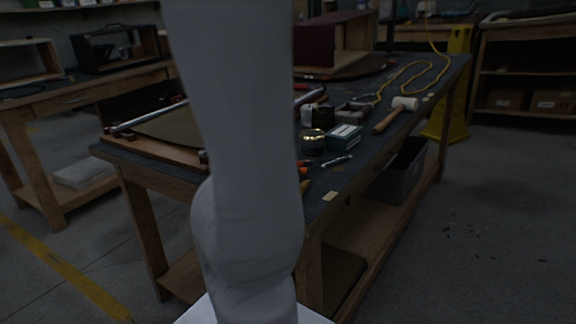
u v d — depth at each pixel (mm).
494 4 3348
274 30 224
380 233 1798
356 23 2173
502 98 3091
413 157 2291
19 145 2075
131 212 1490
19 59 2528
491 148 2847
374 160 1064
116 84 2475
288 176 275
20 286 1934
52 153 3629
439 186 2424
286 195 278
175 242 2138
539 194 2245
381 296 1643
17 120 2042
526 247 1848
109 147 1317
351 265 1565
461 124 2996
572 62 2915
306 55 1853
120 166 1253
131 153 1247
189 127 1319
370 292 1669
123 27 2565
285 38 235
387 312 1564
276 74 237
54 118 4756
